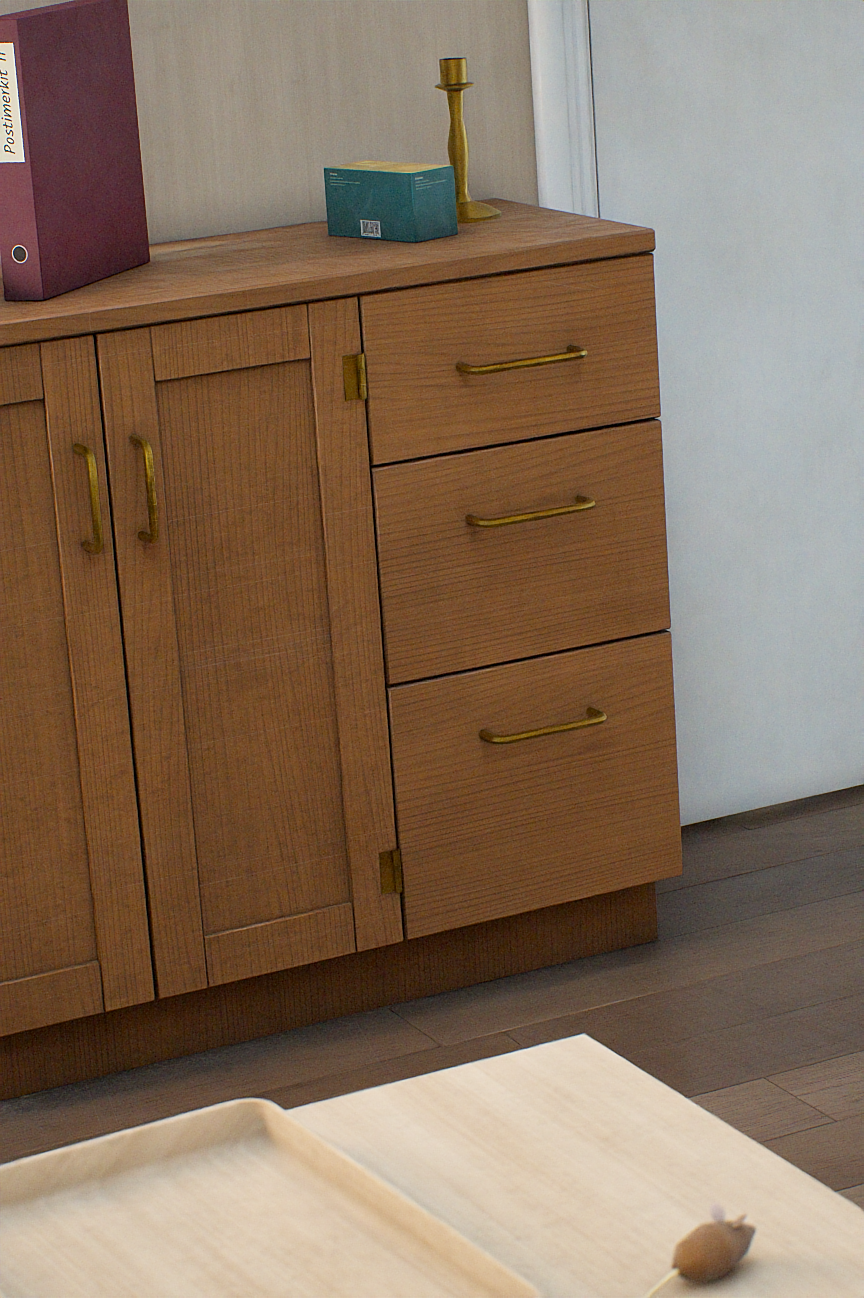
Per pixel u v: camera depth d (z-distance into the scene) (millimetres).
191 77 3529
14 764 3228
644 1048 3386
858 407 4005
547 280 3374
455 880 3475
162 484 3230
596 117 3761
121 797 3281
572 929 3630
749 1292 1864
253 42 3552
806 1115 3197
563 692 3486
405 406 3332
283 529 3306
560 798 3512
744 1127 3179
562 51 3703
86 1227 1990
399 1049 3425
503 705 3457
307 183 3615
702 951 3640
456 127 3550
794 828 4020
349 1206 1991
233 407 3253
